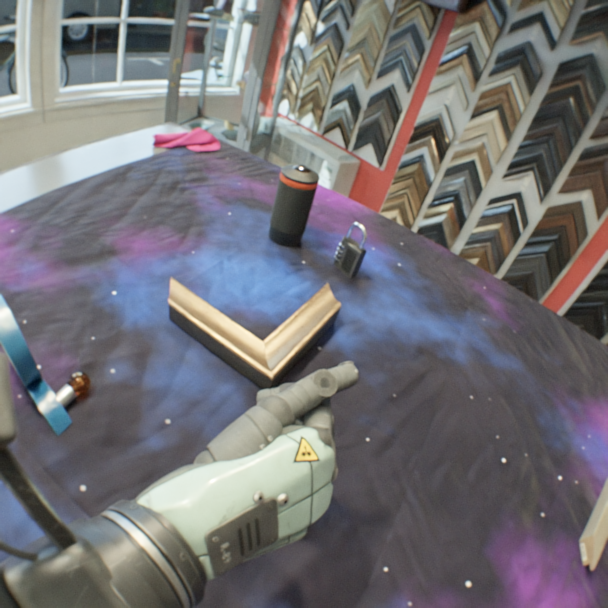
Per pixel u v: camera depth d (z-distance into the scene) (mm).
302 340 430
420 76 1637
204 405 366
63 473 269
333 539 300
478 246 1741
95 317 402
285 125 2248
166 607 106
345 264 593
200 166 757
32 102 1438
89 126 1790
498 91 1385
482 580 293
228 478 153
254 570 263
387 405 431
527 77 1271
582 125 1190
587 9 963
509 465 406
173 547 121
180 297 440
